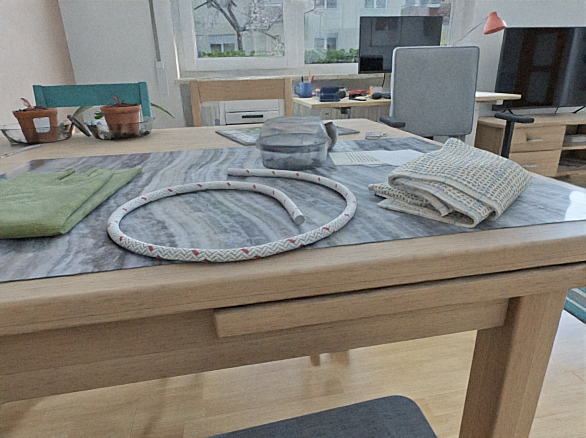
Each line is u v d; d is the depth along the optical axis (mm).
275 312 300
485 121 2649
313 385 1157
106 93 1318
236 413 1070
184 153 708
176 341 367
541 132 2561
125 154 714
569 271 344
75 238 354
